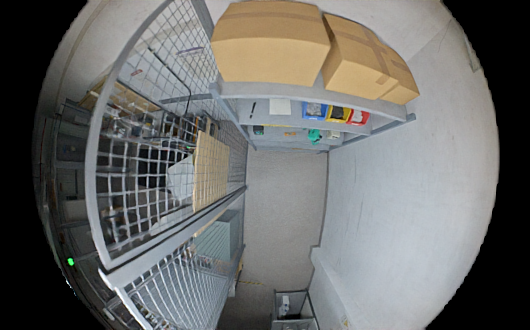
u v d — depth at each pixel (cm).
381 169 93.0
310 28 30.4
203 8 37.5
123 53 15.0
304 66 40.9
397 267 44.8
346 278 99.8
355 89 47.2
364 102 51.4
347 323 44.1
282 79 50.7
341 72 39.9
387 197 80.6
